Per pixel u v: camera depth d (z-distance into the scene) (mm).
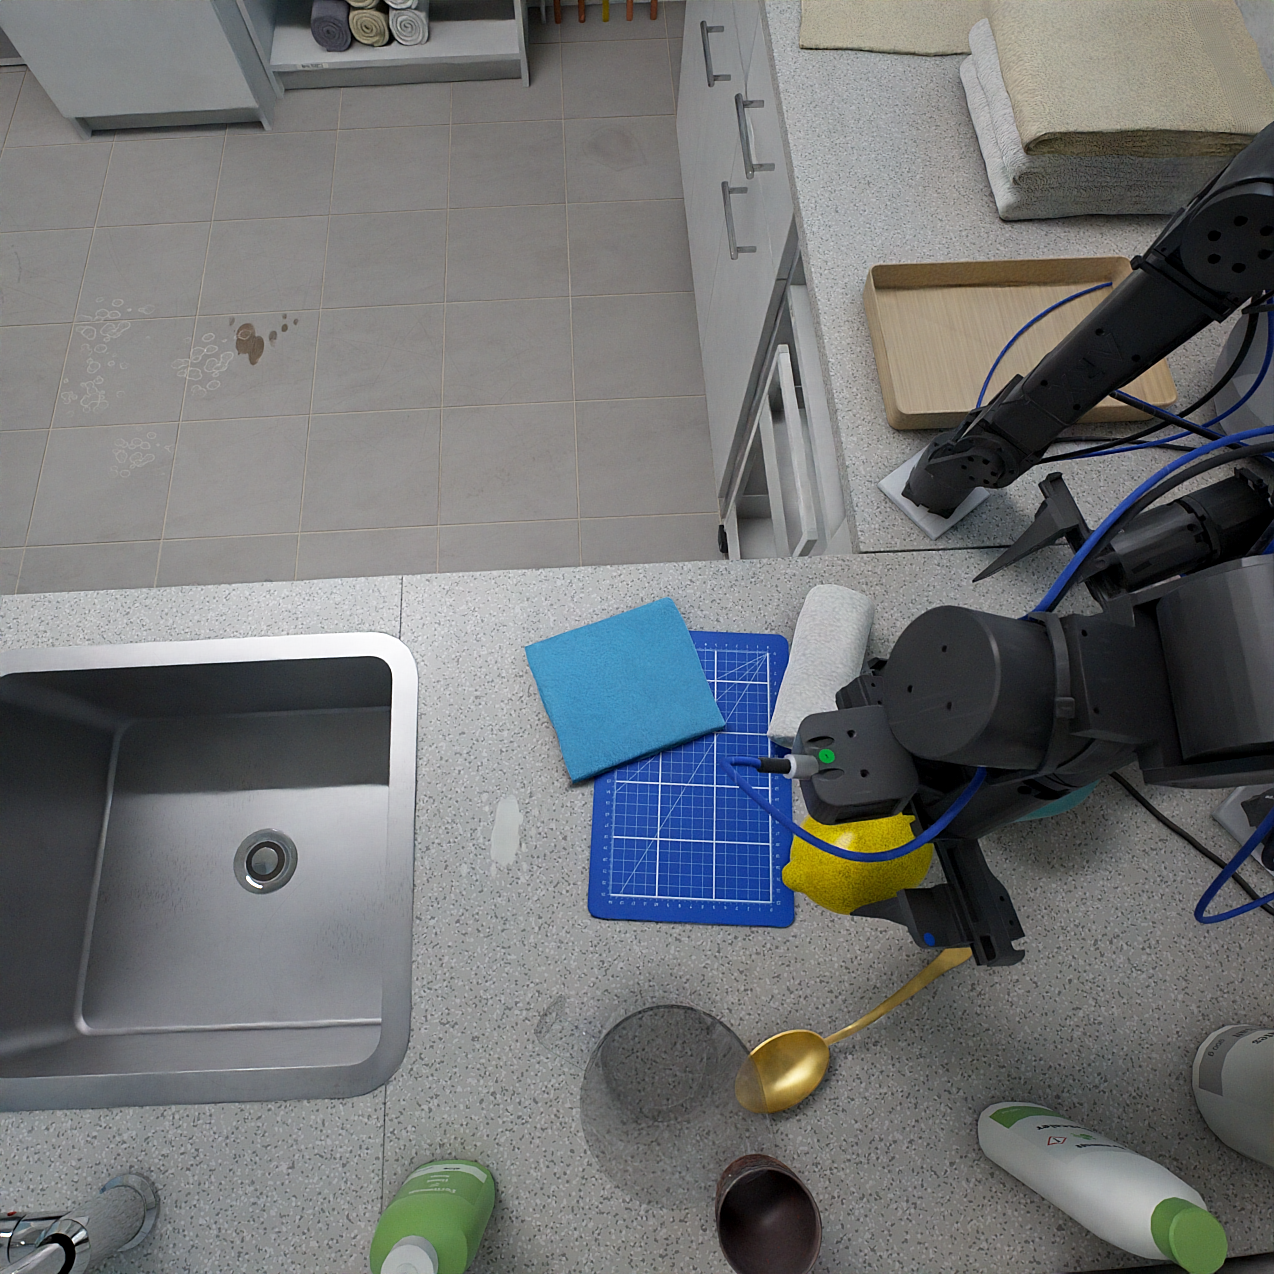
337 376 1900
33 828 765
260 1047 702
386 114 2187
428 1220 489
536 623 733
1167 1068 609
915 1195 583
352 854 860
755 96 1135
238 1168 592
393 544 1753
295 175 2115
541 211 2065
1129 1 844
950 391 808
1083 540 599
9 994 722
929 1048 615
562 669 704
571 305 1964
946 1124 598
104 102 2049
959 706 280
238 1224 580
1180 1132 594
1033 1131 534
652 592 742
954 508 748
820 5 999
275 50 2136
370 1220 580
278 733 905
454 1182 543
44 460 1834
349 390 1887
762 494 1662
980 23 896
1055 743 272
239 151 2146
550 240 2032
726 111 1359
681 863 660
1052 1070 609
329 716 911
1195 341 831
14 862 738
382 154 2137
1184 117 790
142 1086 609
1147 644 288
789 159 929
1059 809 587
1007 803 341
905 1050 615
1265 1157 542
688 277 1989
